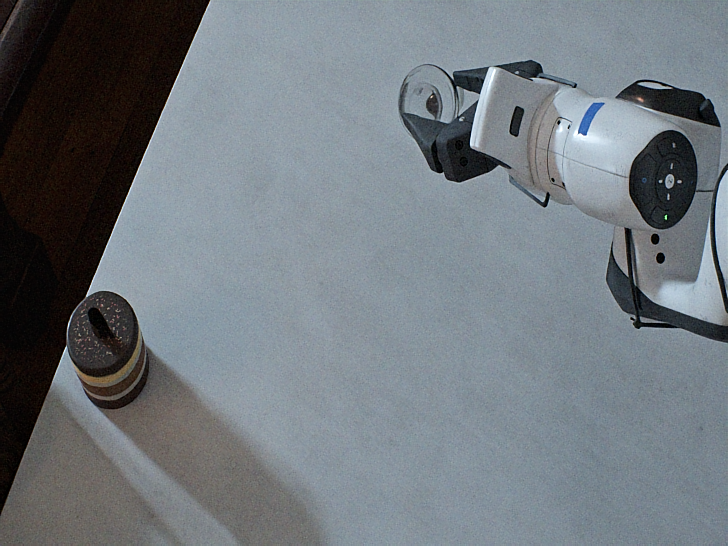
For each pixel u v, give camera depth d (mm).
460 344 1302
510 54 1481
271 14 1524
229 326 1322
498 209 1378
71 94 2396
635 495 1215
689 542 1188
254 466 1246
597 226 1364
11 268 1970
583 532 1200
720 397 1260
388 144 1425
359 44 1496
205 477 1242
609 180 934
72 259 2218
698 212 1003
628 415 1256
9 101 1426
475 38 1494
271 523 1217
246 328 1320
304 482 1237
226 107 1459
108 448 1260
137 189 1409
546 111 1006
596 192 951
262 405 1278
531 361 1290
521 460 1238
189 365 1302
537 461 1237
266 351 1307
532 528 1204
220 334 1318
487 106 1004
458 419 1262
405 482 1233
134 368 1251
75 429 1271
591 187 954
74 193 2285
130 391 1268
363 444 1254
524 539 1199
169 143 1437
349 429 1262
